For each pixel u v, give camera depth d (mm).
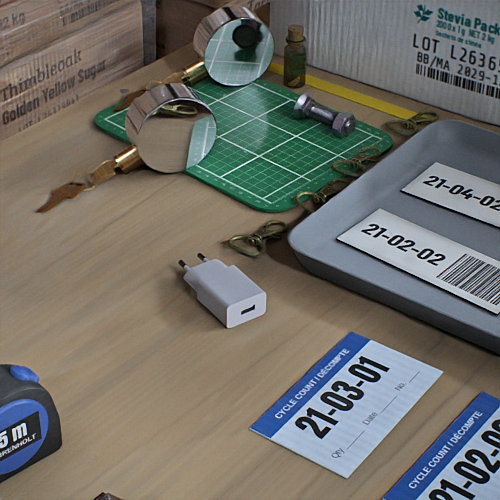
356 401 816
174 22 1787
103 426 796
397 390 826
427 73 1148
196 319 890
